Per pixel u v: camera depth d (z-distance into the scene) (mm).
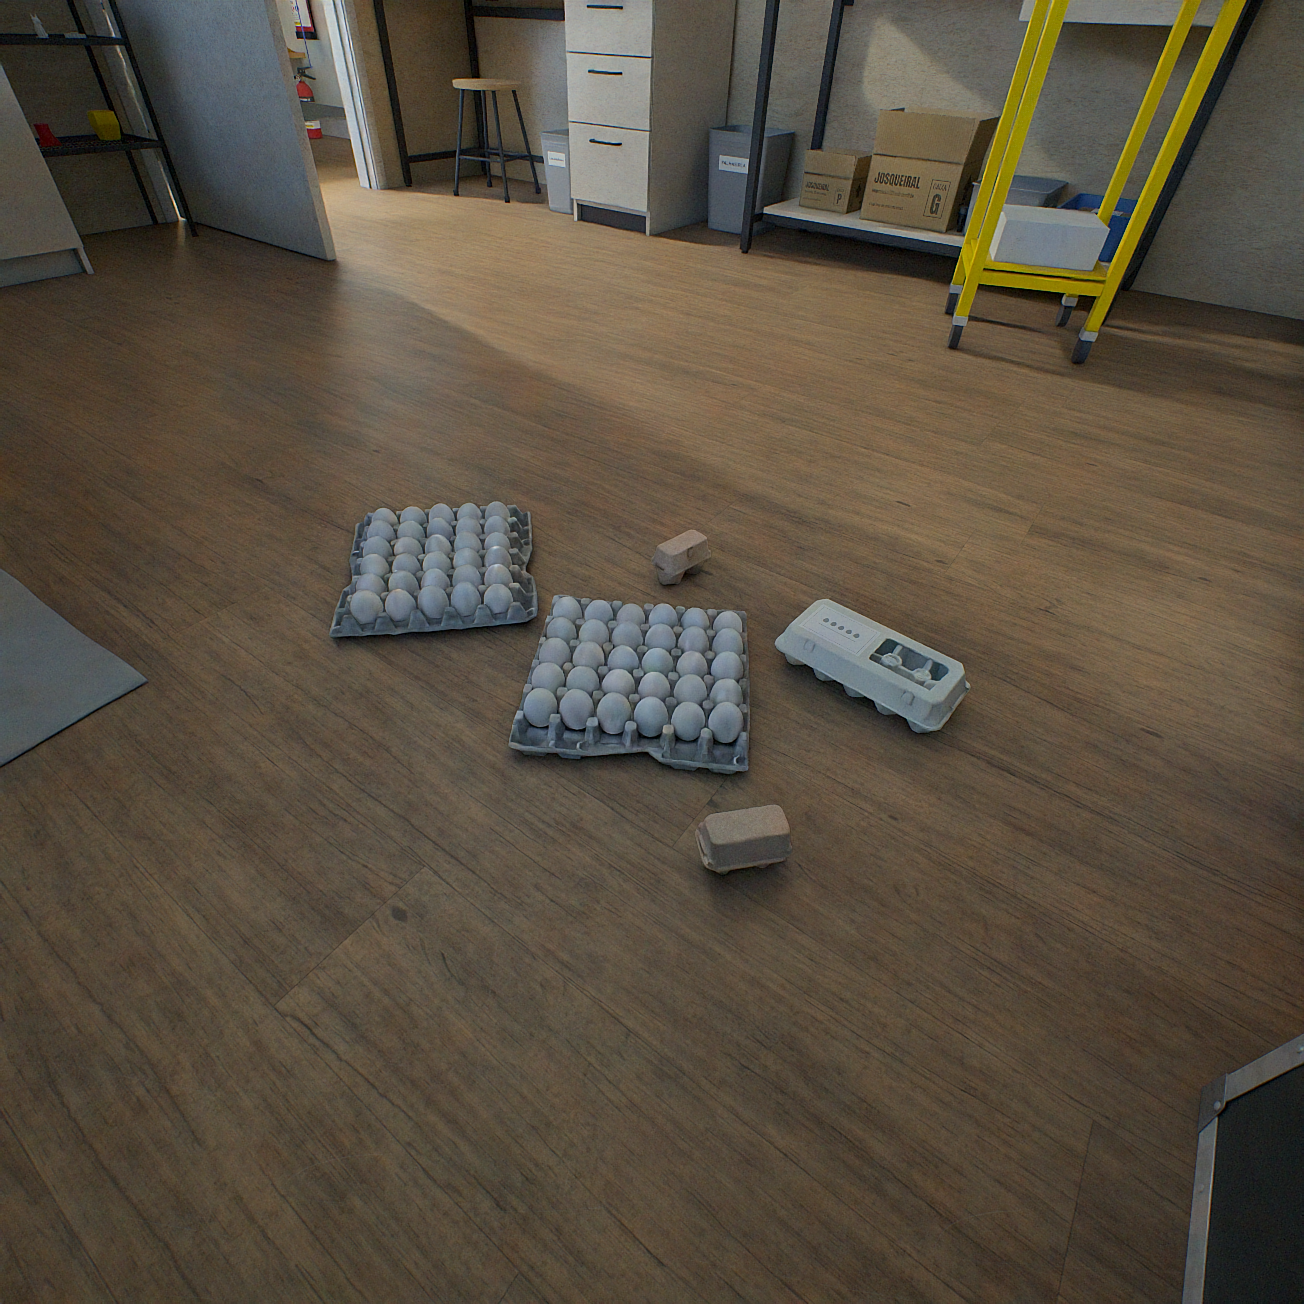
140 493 1298
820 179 2693
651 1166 562
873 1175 562
